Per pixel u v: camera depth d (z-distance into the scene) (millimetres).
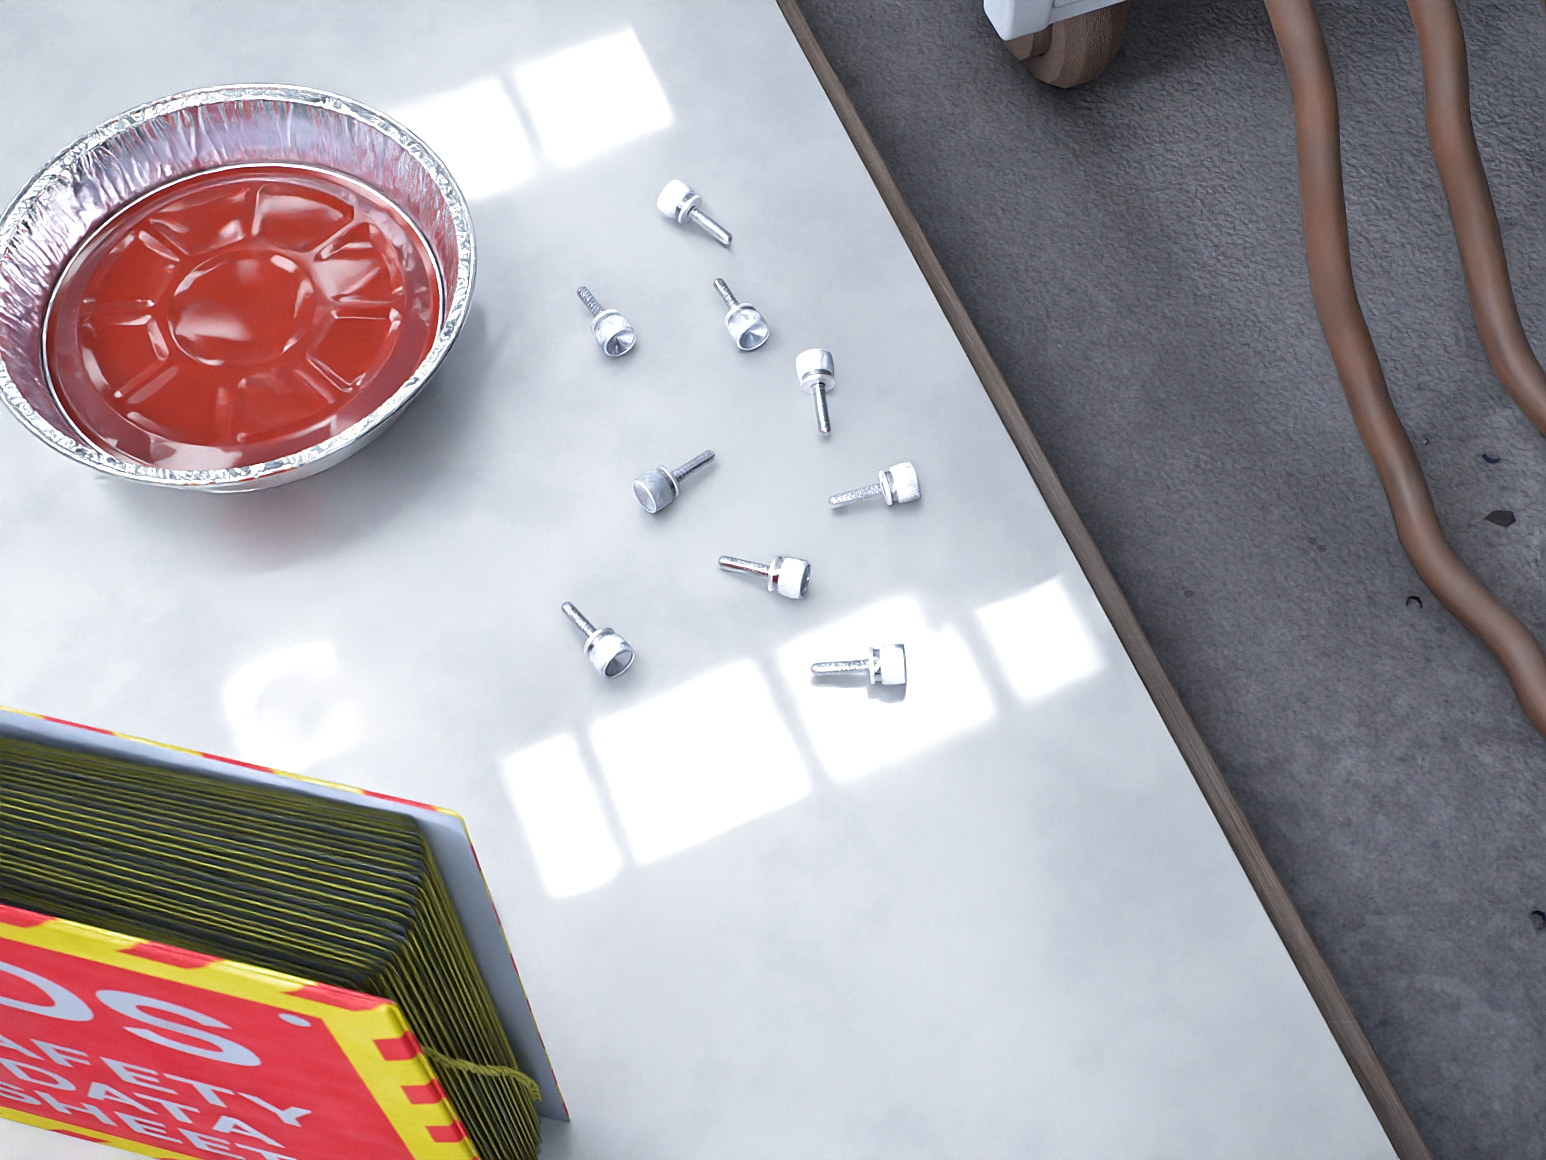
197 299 971
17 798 542
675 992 823
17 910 515
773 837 855
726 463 944
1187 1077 806
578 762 872
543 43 1070
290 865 529
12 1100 756
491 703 886
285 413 940
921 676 891
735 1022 817
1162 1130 796
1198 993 822
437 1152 641
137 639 902
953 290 996
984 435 951
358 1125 635
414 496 937
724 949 832
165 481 886
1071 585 913
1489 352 1031
